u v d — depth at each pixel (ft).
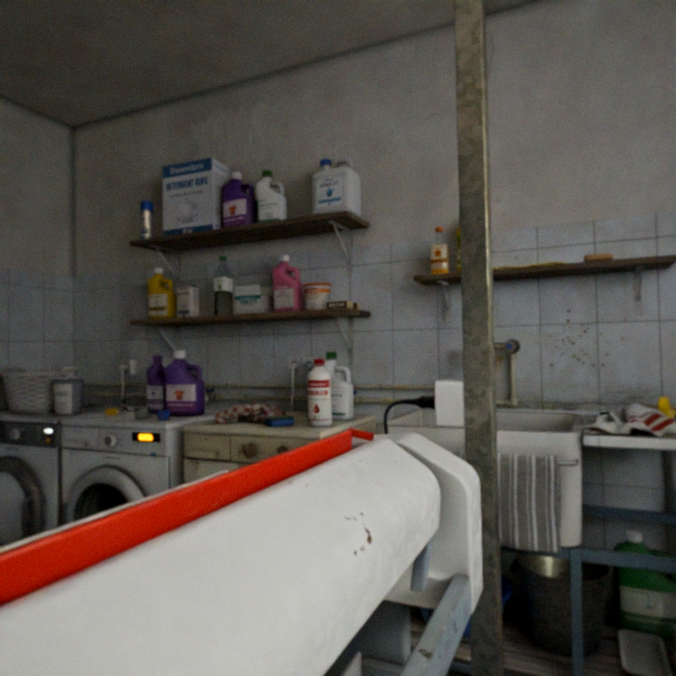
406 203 7.581
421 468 2.431
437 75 7.428
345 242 7.966
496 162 7.073
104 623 0.936
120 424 7.132
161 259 9.447
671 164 6.243
